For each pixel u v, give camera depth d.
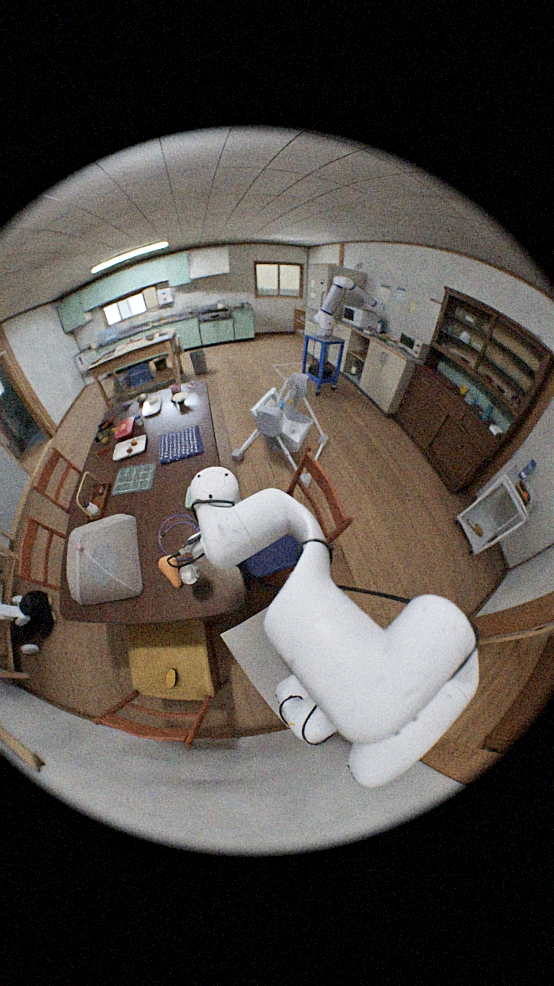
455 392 1.287
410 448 2.006
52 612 1.085
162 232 1.066
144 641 0.744
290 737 0.602
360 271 1.833
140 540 0.758
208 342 3.877
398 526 1.501
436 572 1.229
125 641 1.084
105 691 0.810
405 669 0.081
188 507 0.814
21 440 2.492
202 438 1.065
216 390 2.745
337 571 1.354
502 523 1.128
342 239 1.506
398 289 1.469
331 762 0.305
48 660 0.825
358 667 0.096
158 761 0.353
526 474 0.704
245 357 3.448
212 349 3.877
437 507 1.561
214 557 0.253
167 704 0.836
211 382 2.905
